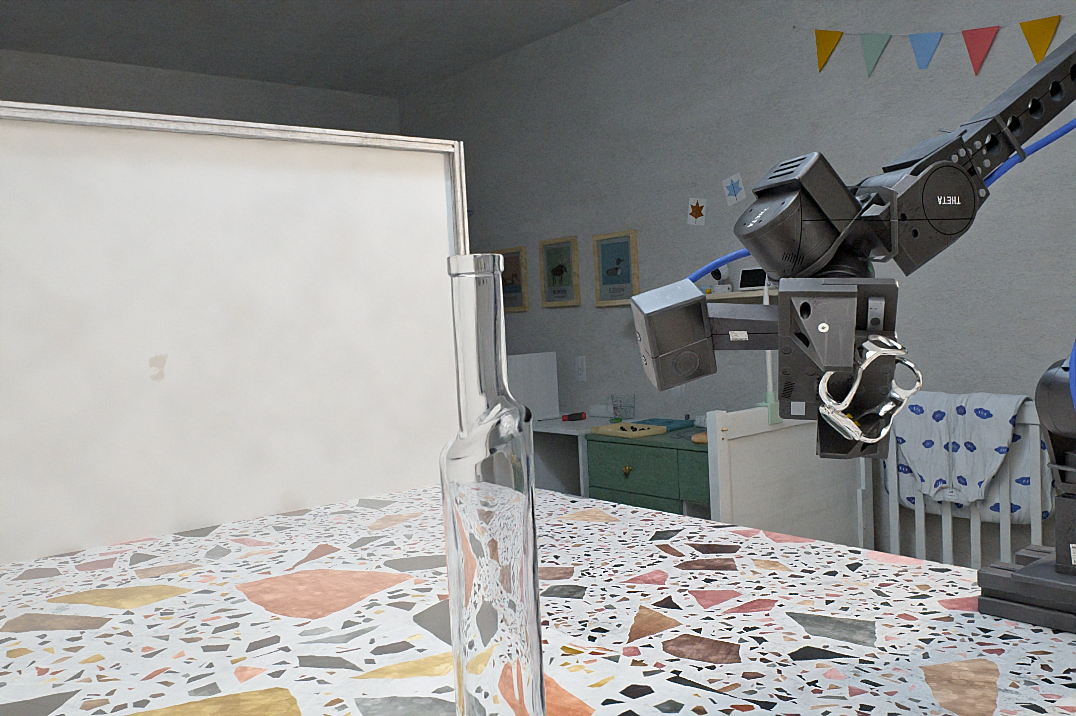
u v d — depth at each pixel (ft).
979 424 8.187
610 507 4.410
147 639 2.834
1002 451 8.058
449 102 15.178
